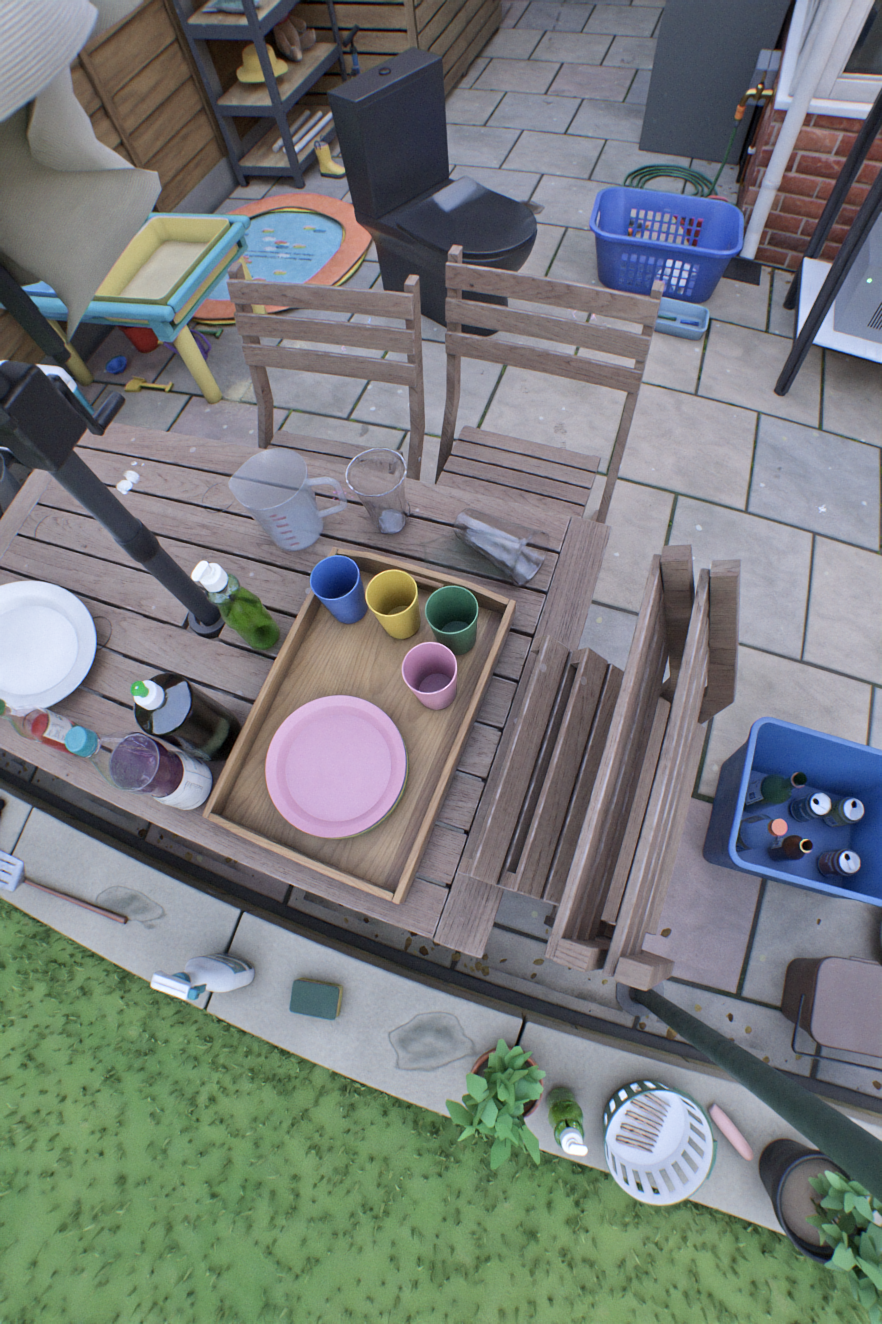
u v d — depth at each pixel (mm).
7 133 335
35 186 363
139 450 1145
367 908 804
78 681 932
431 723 884
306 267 2432
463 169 2676
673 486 1866
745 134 2437
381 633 942
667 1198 861
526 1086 871
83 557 1058
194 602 919
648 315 1076
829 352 2060
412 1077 1052
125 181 385
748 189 2035
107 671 966
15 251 400
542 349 1216
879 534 1759
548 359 1227
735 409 1971
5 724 944
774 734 1314
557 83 3002
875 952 1334
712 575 630
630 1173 925
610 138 2724
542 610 948
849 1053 1255
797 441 1907
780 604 1693
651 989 1264
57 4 241
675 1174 910
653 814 564
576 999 1362
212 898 1202
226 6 2120
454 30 2776
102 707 941
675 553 633
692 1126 981
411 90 1601
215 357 2261
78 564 1053
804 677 1608
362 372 1272
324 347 2220
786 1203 842
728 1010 1321
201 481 1097
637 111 2822
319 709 865
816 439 1906
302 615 923
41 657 980
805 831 1454
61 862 1246
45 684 960
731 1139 948
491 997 1360
